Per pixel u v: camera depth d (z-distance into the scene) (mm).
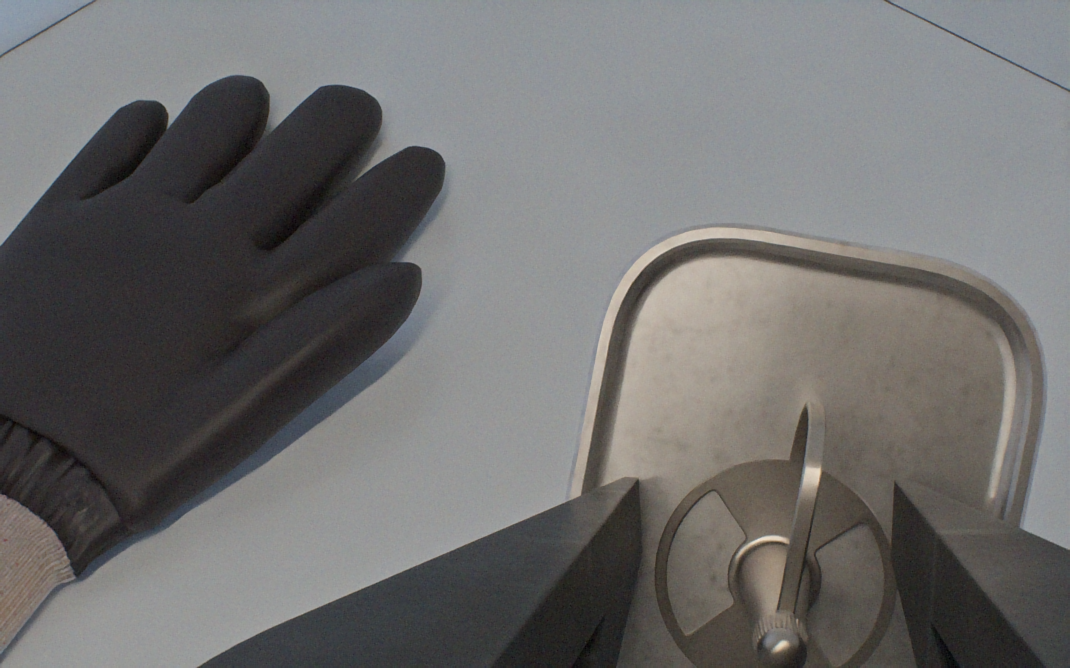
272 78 561
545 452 439
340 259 464
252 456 444
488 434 445
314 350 424
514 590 106
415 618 100
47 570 410
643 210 503
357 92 523
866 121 526
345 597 104
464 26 575
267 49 572
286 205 485
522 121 537
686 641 146
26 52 579
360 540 423
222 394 421
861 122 526
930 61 546
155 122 522
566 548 117
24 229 482
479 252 495
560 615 110
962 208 496
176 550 424
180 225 472
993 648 101
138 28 585
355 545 422
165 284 456
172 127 511
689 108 536
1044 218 491
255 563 420
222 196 482
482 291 483
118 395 429
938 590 119
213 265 461
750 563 141
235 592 414
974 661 107
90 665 401
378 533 424
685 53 557
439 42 569
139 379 433
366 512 429
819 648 144
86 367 435
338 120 509
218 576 418
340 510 430
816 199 502
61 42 582
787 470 144
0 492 420
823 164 513
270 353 425
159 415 425
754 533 145
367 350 435
